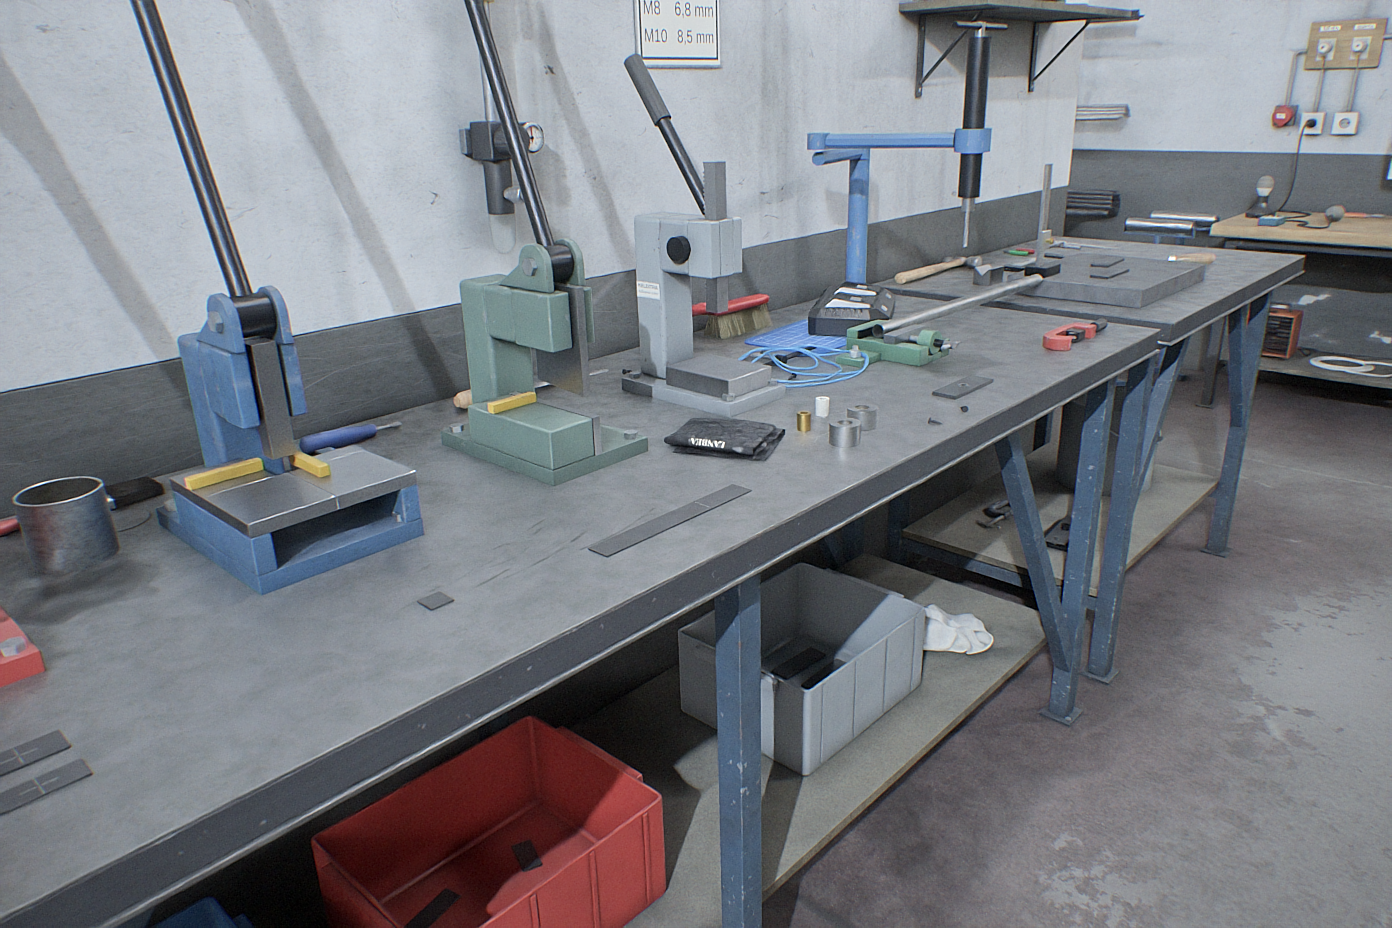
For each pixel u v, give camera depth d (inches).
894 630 69.25
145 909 24.96
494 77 46.10
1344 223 151.08
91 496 39.35
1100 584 87.32
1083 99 184.98
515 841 59.68
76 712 30.19
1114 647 94.86
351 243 54.69
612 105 66.06
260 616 35.56
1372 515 121.79
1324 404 163.47
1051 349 68.24
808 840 59.41
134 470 49.00
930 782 77.12
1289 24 159.95
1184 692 87.60
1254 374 105.30
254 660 32.75
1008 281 86.97
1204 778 76.75
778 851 58.61
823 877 68.10
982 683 74.54
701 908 54.67
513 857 58.43
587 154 65.44
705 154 73.61
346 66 52.27
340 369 55.90
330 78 51.79
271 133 50.21
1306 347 171.16
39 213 43.67
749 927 52.09
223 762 27.71
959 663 77.21
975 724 83.98
